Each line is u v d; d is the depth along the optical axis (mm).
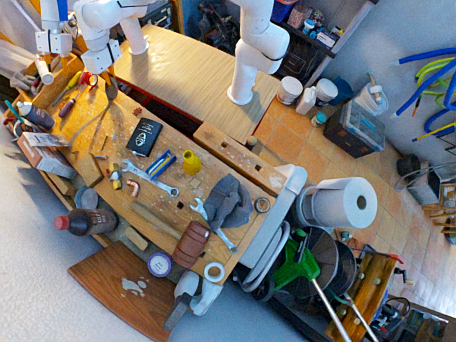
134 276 416
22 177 372
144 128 528
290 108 1705
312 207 869
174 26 1357
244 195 517
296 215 1007
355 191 666
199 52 843
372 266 828
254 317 728
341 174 1638
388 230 1606
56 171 422
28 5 448
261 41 428
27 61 520
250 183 575
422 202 1720
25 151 332
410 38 887
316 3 1144
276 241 696
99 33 331
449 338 638
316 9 1136
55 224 274
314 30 1225
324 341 663
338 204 674
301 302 963
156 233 493
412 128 1505
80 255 367
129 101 570
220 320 544
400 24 858
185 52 830
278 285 799
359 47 1266
